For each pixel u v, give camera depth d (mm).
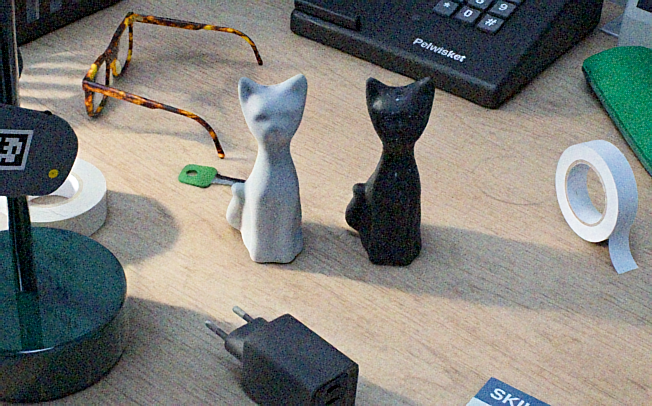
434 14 901
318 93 854
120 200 727
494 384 608
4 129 483
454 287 677
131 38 866
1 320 575
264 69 879
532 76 887
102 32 914
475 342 639
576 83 895
